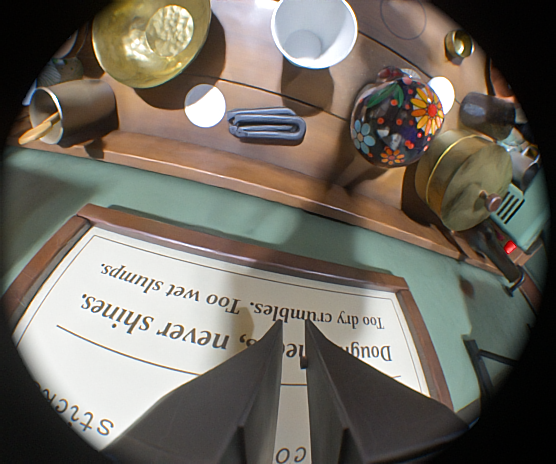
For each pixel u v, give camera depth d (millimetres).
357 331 140
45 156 193
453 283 267
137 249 136
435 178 222
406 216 349
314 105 253
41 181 157
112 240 133
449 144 201
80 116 177
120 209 175
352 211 273
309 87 236
